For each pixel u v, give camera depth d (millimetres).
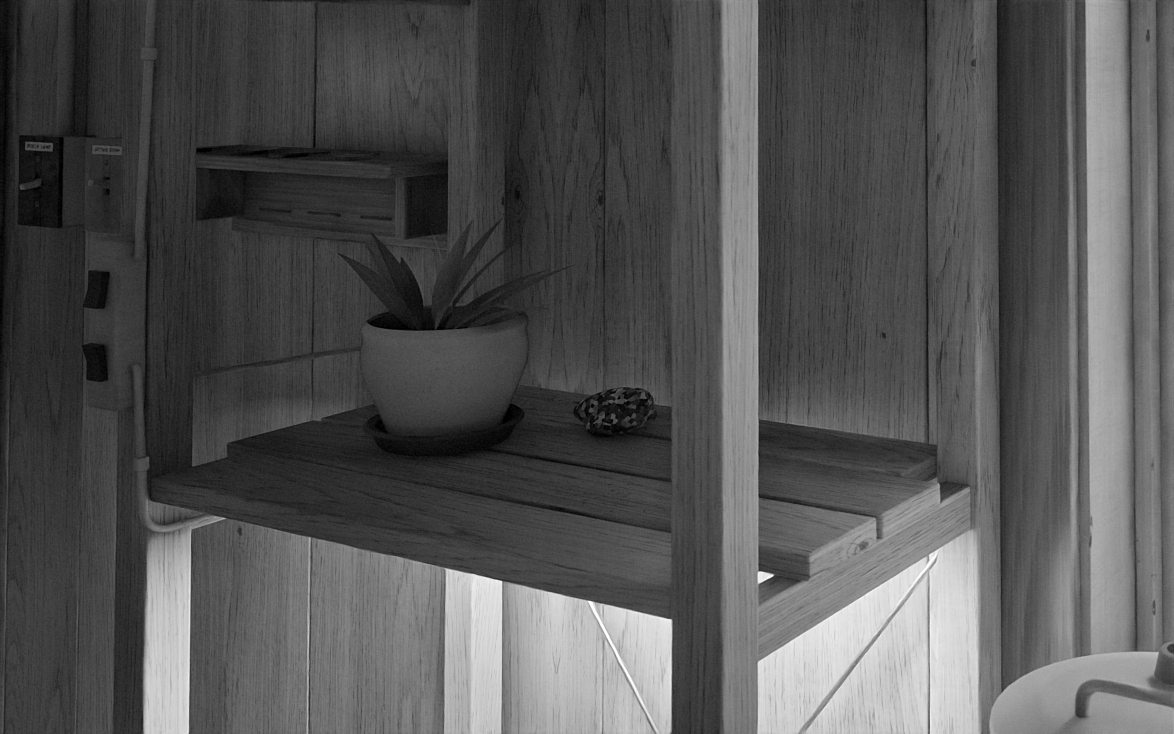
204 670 1525
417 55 1407
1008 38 1097
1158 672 823
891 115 1161
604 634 1253
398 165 1282
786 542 885
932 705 1127
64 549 1642
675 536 805
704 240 802
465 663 1274
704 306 801
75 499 1635
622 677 1269
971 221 1058
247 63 1522
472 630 1272
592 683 1284
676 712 801
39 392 1672
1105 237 1108
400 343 1060
